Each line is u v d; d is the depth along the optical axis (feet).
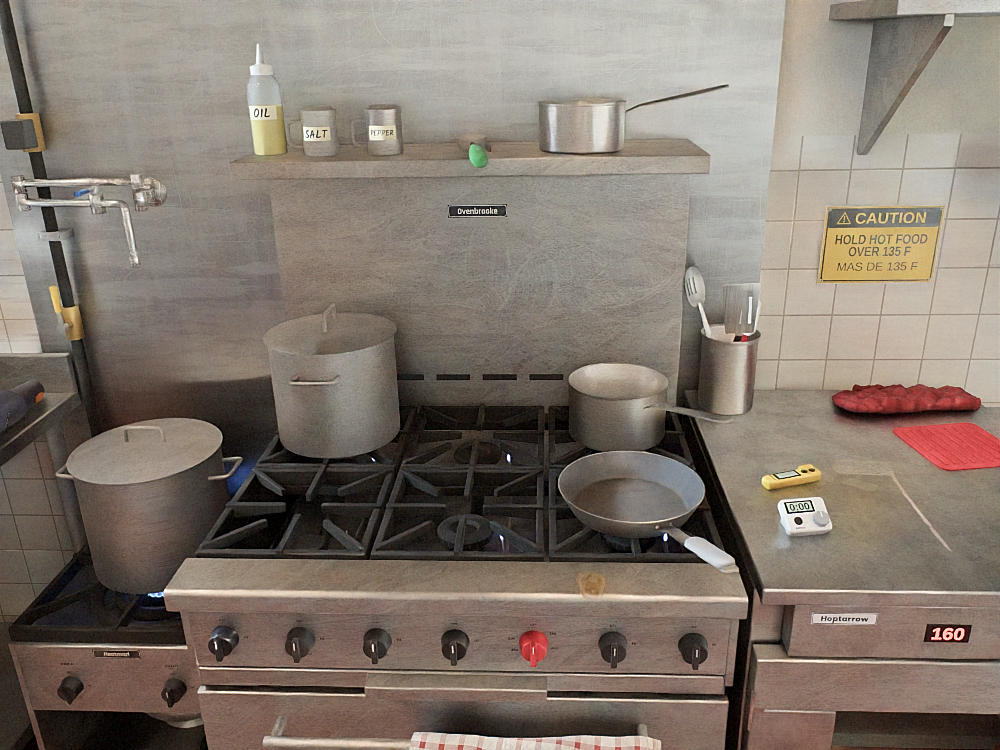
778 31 5.652
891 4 4.595
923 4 4.506
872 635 4.266
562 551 4.594
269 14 5.772
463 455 5.932
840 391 6.484
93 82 5.997
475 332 6.327
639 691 4.554
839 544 4.537
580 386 6.010
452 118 5.965
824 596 4.175
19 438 6.081
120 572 5.838
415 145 5.881
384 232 6.079
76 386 6.821
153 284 6.535
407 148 5.721
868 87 5.706
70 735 6.300
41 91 6.038
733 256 6.228
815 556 4.437
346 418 5.511
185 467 5.738
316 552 4.608
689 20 5.654
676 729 4.638
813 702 4.421
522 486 5.304
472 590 4.279
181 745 6.451
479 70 5.838
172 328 6.663
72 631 5.594
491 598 4.245
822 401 6.314
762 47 5.693
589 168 5.135
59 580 6.139
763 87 5.786
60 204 6.042
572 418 5.737
